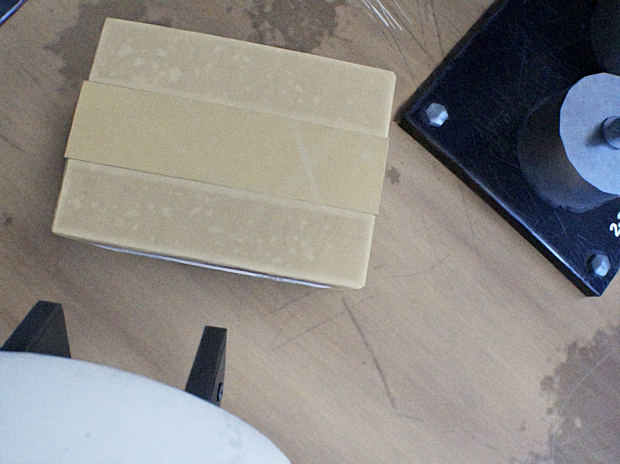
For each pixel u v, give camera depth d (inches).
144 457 1.99
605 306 10.00
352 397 9.33
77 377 2.27
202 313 9.23
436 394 9.48
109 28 6.91
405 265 9.67
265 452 2.46
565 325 9.87
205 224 6.77
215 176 6.83
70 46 9.49
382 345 9.48
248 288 9.35
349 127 7.09
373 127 7.12
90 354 8.96
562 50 9.98
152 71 6.91
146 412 2.21
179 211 6.76
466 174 9.55
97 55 6.86
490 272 9.82
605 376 9.85
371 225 7.02
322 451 9.17
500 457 9.47
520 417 9.59
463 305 9.70
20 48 9.39
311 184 6.94
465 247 9.83
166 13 9.74
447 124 9.55
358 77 7.18
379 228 9.70
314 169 6.96
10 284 8.94
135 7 9.69
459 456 9.40
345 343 9.42
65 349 3.73
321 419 9.23
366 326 9.49
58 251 9.09
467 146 9.54
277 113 7.01
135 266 9.19
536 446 9.56
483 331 9.69
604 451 9.69
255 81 7.03
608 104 8.47
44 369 2.27
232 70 7.01
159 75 6.91
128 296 9.13
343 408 9.29
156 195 6.75
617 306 10.02
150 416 2.19
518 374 9.67
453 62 9.70
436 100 9.58
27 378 2.18
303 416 9.21
